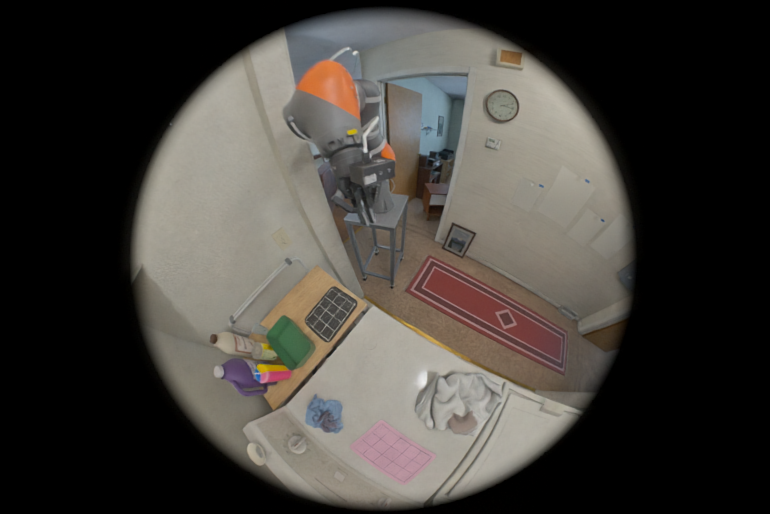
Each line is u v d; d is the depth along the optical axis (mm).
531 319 1154
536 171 673
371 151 624
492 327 1211
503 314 1275
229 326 454
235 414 196
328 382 399
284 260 663
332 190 2149
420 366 430
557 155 460
